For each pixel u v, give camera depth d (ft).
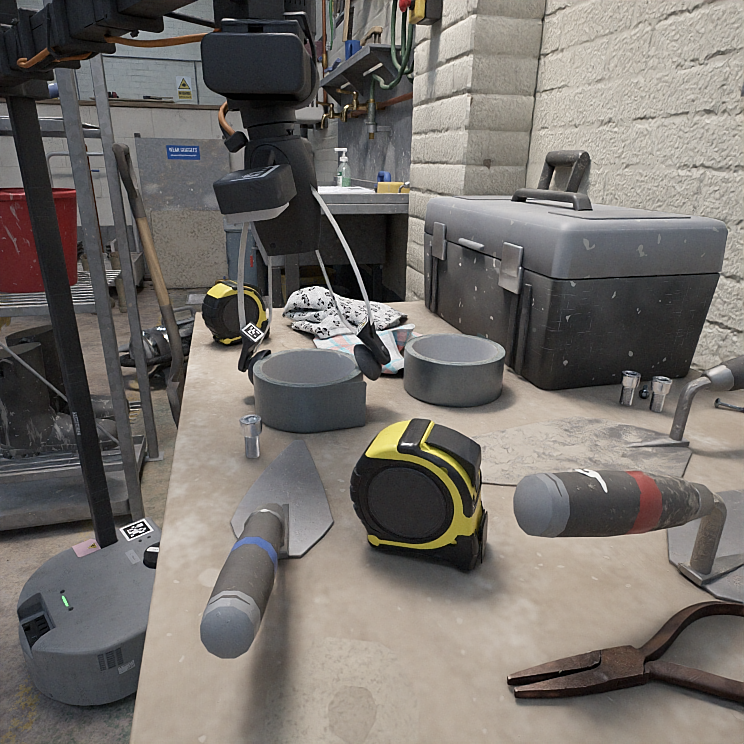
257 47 1.243
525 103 4.070
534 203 2.474
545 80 3.945
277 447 1.535
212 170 14.036
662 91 2.923
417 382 1.833
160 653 0.892
